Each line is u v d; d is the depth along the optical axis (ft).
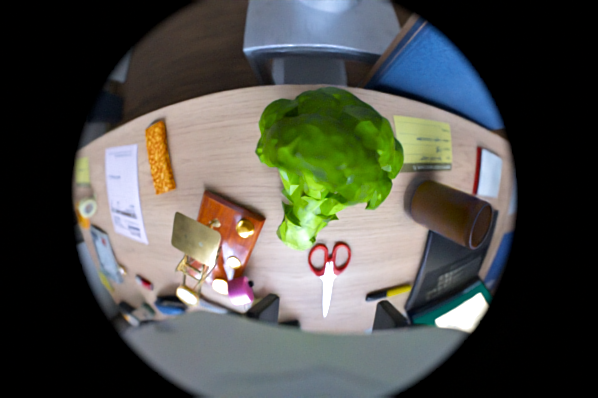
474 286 0.814
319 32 0.768
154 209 0.781
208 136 0.692
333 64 1.925
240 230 0.703
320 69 1.953
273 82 1.539
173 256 0.855
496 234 0.839
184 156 0.712
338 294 0.901
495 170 0.662
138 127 0.660
